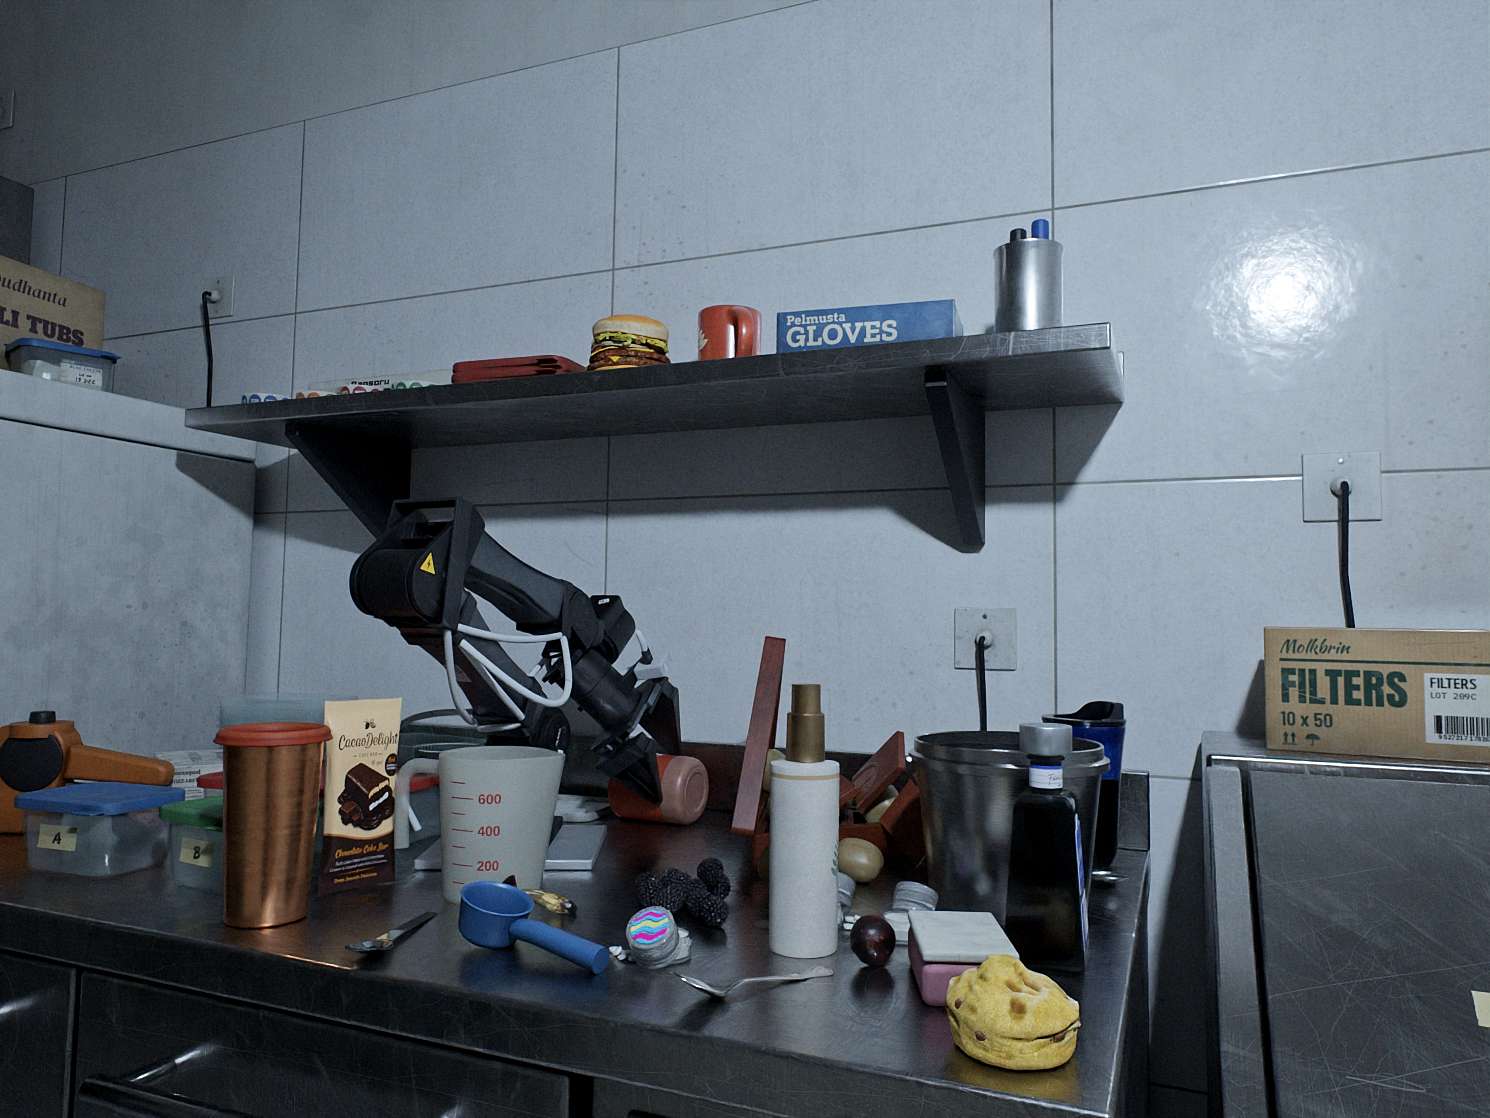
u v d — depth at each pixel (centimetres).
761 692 114.4
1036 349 104.0
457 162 169.6
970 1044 60.4
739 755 138.1
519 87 165.7
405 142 174.3
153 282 196.6
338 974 74.9
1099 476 126.6
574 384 125.4
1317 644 98.3
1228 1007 73.9
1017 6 134.8
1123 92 128.7
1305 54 120.9
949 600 132.7
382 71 177.5
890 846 112.2
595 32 160.7
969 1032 60.4
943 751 89.6
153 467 161.3
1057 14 132.6
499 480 161.7
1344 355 117.1
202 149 193.8
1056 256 110.1
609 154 158.0
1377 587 114.2
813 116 145.1
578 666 121.8
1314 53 120.5
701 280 150.2
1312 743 98.0
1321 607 116.2
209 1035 81.0
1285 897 80.1
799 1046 62.2
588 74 160.6
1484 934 74.0
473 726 156.7
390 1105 73.7
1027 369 110.0
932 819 91.6
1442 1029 68.6
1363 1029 69.7
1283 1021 71.3
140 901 91.2
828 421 140.1
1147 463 124.5
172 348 193.2
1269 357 120.1
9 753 117.9
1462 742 92.3
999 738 102.7
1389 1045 68.4
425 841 117.2
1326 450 117.1
